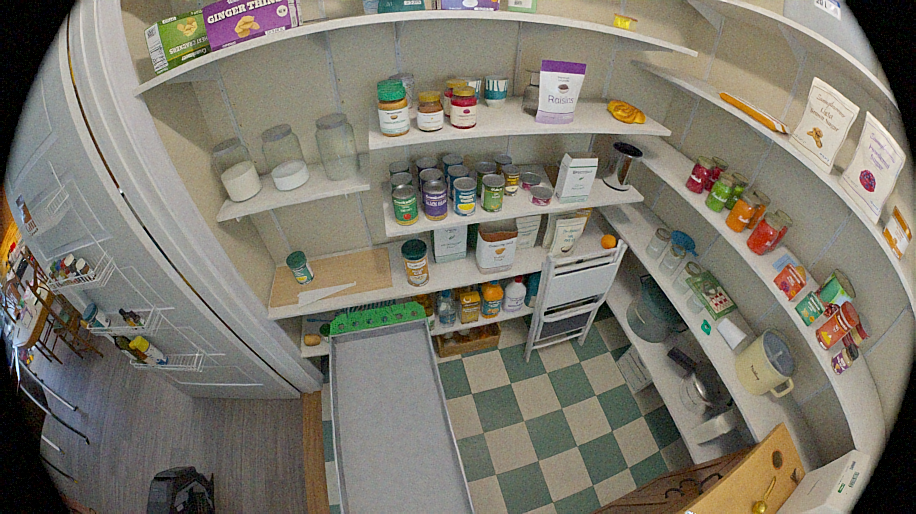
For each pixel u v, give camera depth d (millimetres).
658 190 1387
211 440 1240
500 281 1698
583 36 886
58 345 1320
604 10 815
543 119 811
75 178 373
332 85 831
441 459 742
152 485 729
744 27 638
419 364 947
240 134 838
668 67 1019
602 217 1659
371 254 1307
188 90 643
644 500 817
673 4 794
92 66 250
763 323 876
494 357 1724
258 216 1099
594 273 1305
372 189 1174
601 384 1584
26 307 677
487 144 1156
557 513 1118
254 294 1004
